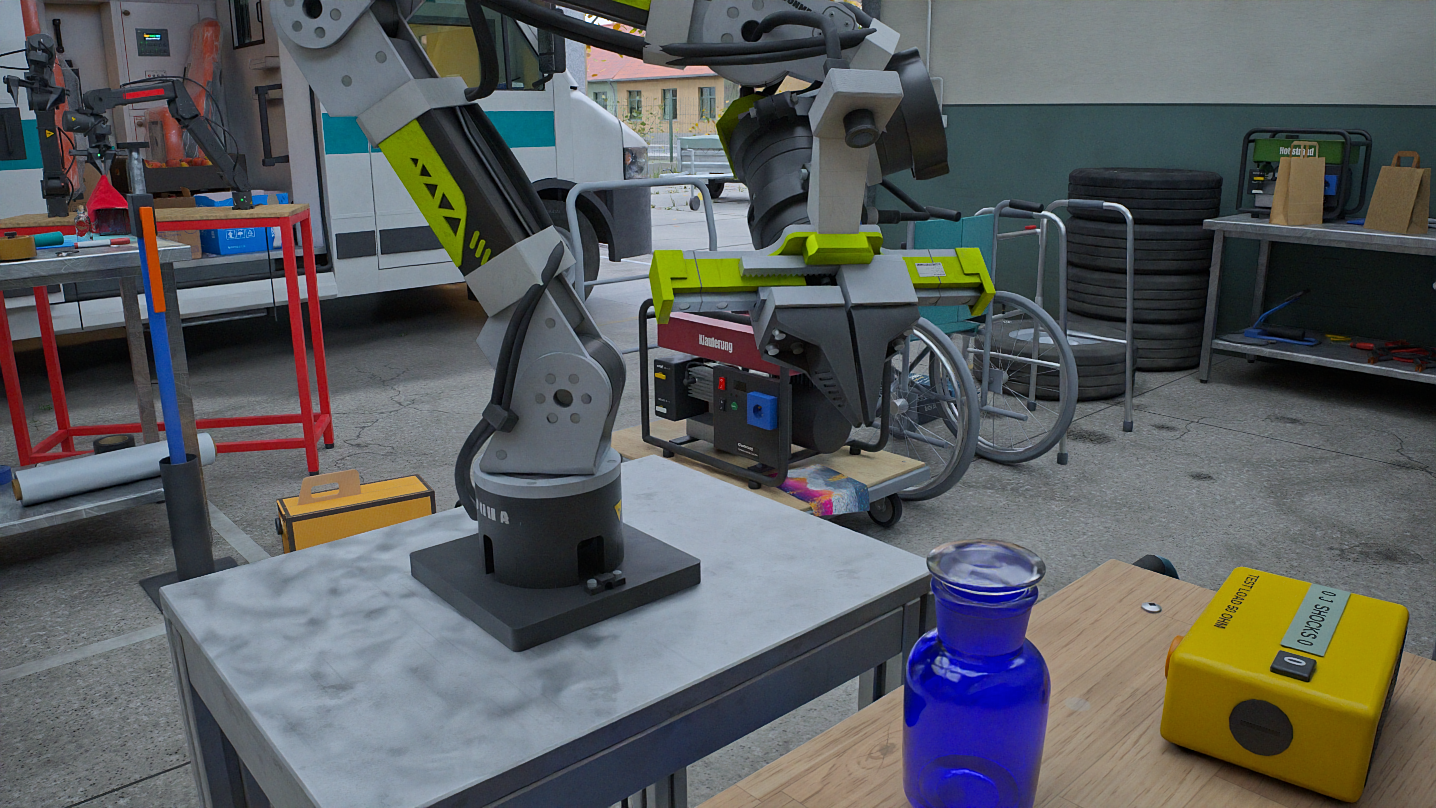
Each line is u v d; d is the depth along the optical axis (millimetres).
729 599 642
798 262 524
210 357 5177
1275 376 4657
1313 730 404
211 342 5539
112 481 2693
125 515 3063
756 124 568
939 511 3077
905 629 674
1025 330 4699
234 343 5507
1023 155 5721
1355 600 481
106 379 4741
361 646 584
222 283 4739
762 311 526
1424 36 4170
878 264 532
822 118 489
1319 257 4662
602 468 636
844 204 518
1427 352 4182
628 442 3085
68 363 5076
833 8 535
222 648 580
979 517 3027
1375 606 474
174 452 2482
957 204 6111
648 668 561
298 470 3469
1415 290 4384
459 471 666
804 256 522
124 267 2547
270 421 3629
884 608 652
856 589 655
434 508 2685
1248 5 4680
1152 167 5182
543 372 601
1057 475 3377
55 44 5531
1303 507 3069
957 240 3132
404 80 566
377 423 4011
